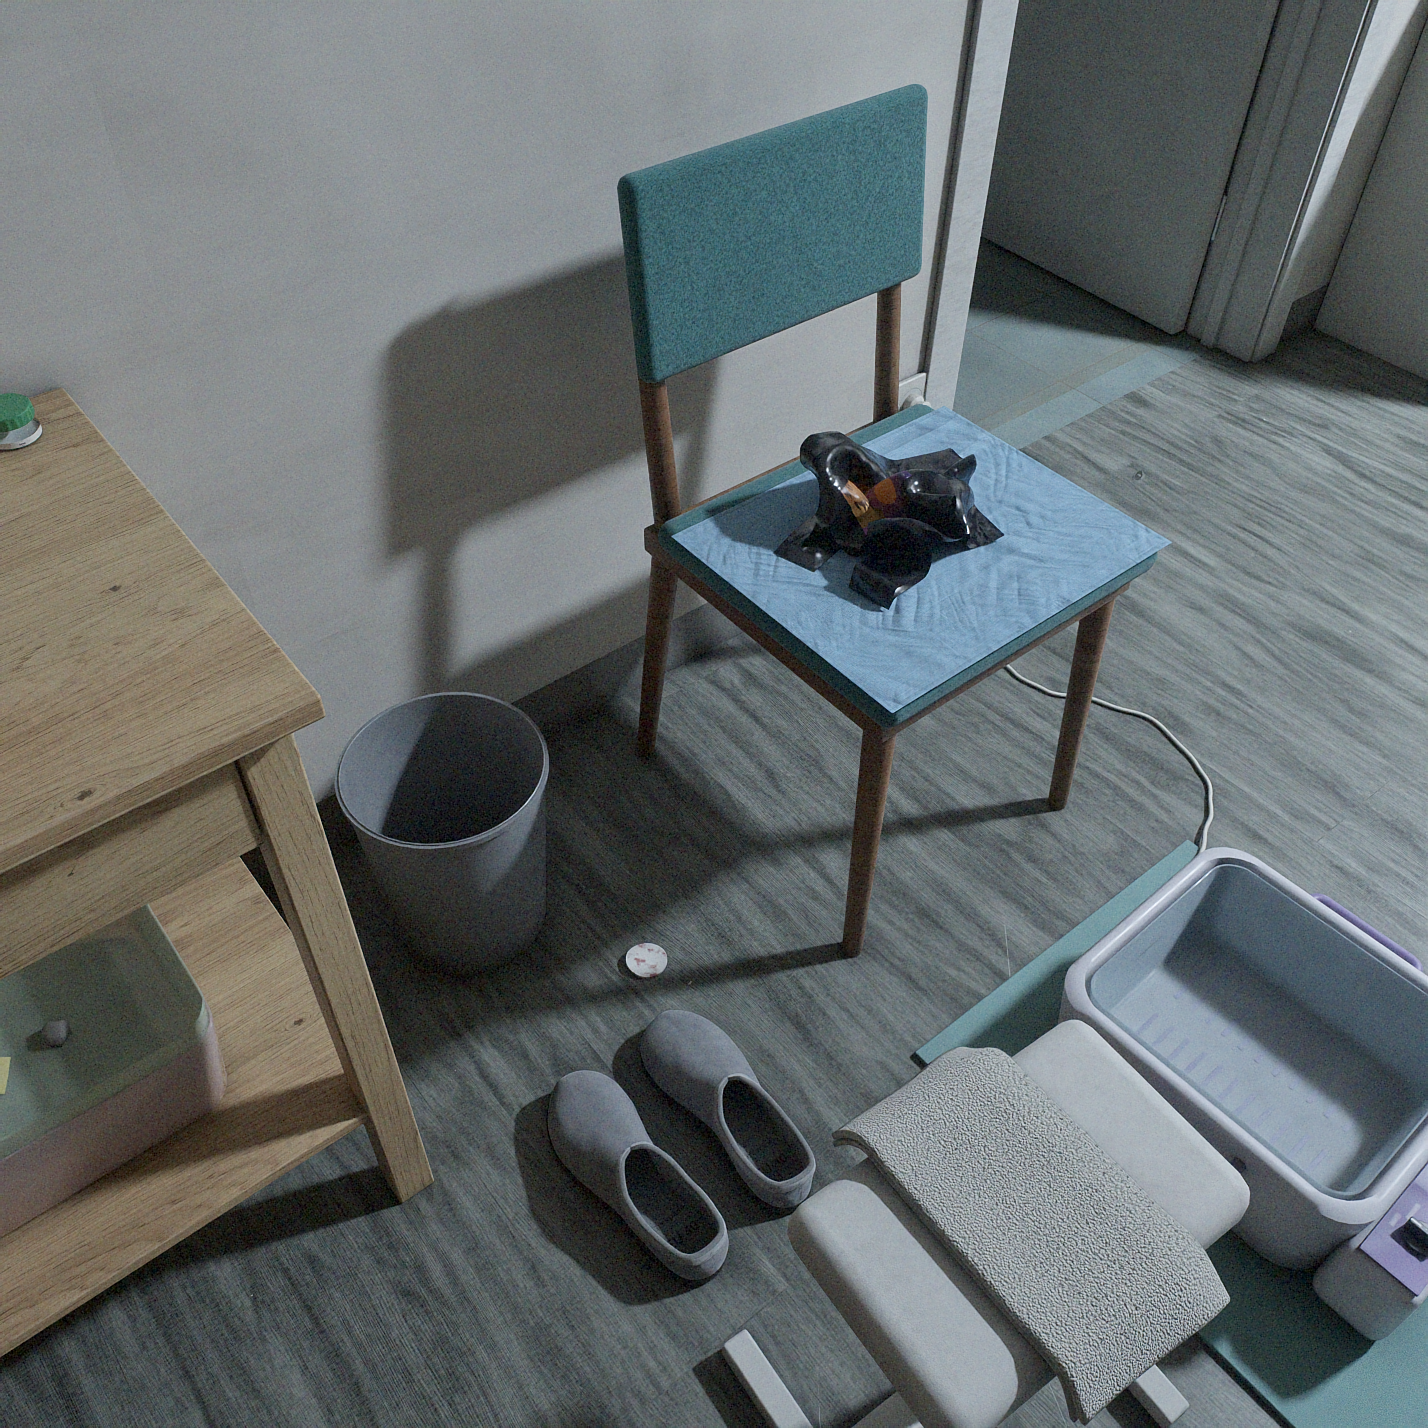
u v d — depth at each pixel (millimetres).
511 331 1450
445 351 1409
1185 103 2470
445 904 1491
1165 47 2455
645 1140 1387
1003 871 1736
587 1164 1387
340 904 1062
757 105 1489
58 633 934
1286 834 1786
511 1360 1299
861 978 1617
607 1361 1300
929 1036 1560
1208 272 2636
